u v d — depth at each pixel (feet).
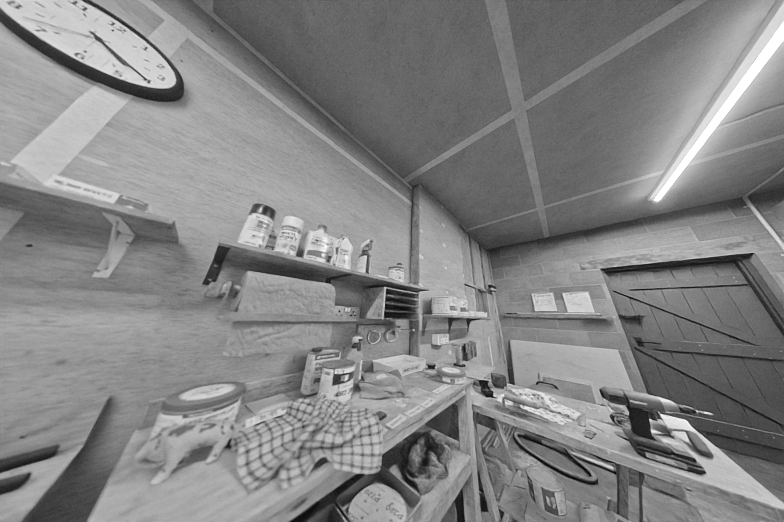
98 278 1.321
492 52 2.512
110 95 1.530
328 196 2.968
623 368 5.510
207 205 1.844
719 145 3.700
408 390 2.130
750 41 2.336
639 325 6.015
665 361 5.470
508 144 3.821
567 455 4.238
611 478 3.648
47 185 1.035
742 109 3.077
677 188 4.898
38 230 1.198
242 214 2.048
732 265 5.234
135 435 1.232
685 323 5.467
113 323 1.328
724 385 4.793
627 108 3.115
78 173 1.347
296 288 1.740
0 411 1.019
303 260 1.833
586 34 2.329
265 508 0.802
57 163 1.293
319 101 3.156
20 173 1.008
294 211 2.498
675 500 1.580
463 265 6.495
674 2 2.078
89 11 1.486
